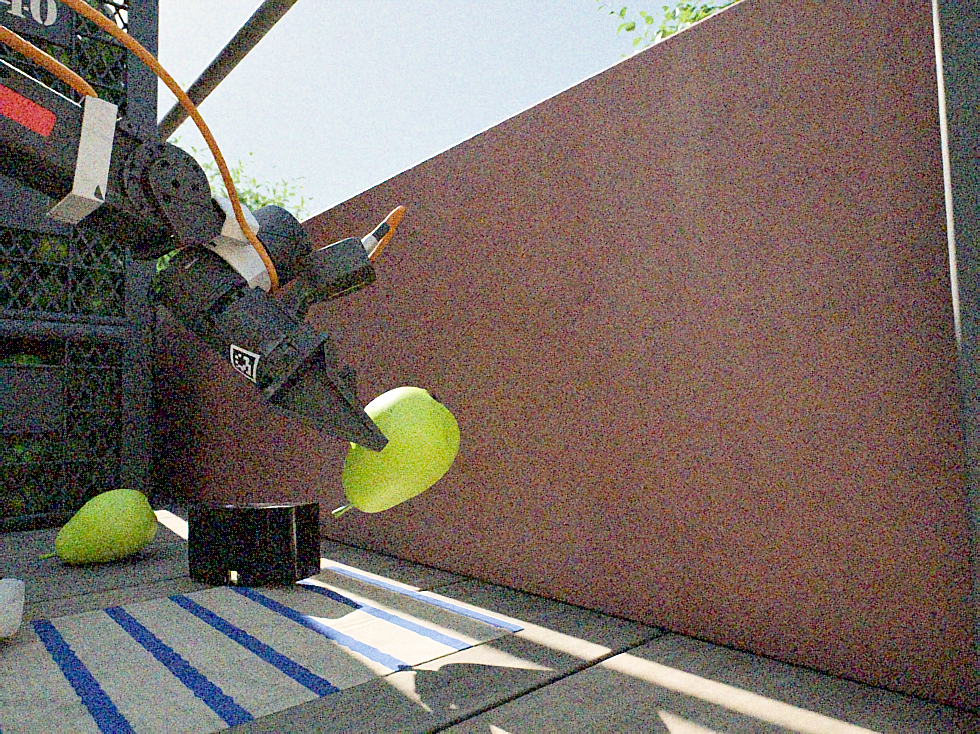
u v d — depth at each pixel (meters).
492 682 0.374
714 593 0.426
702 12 5.962
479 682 0.375
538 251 0.554
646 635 0.447
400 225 0.709
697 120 0.445
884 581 0.353
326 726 0.325
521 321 0.566
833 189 0.378
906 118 0.351
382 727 0.323
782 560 0.394
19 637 0.464
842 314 0.373
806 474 0.385
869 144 0.365
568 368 0.525
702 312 0.438
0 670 0.403
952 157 0.310
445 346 0.645
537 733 0.314
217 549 0.602
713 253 0.434
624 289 0.486
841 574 0.369
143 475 1.028
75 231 1.018
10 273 0.932
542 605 0.521
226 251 0.479
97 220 0.449
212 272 0.467
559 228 0.536
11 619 0.438
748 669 0.385
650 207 0.471
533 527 0.549
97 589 0.596
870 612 0.358
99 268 1.004
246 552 0.587
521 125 0.573
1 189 0.929
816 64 0.387
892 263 0.355
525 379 0.561
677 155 0.456
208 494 1.124
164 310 1.344
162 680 0.384
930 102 0.343
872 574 0.358
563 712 0.335
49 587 0.607
